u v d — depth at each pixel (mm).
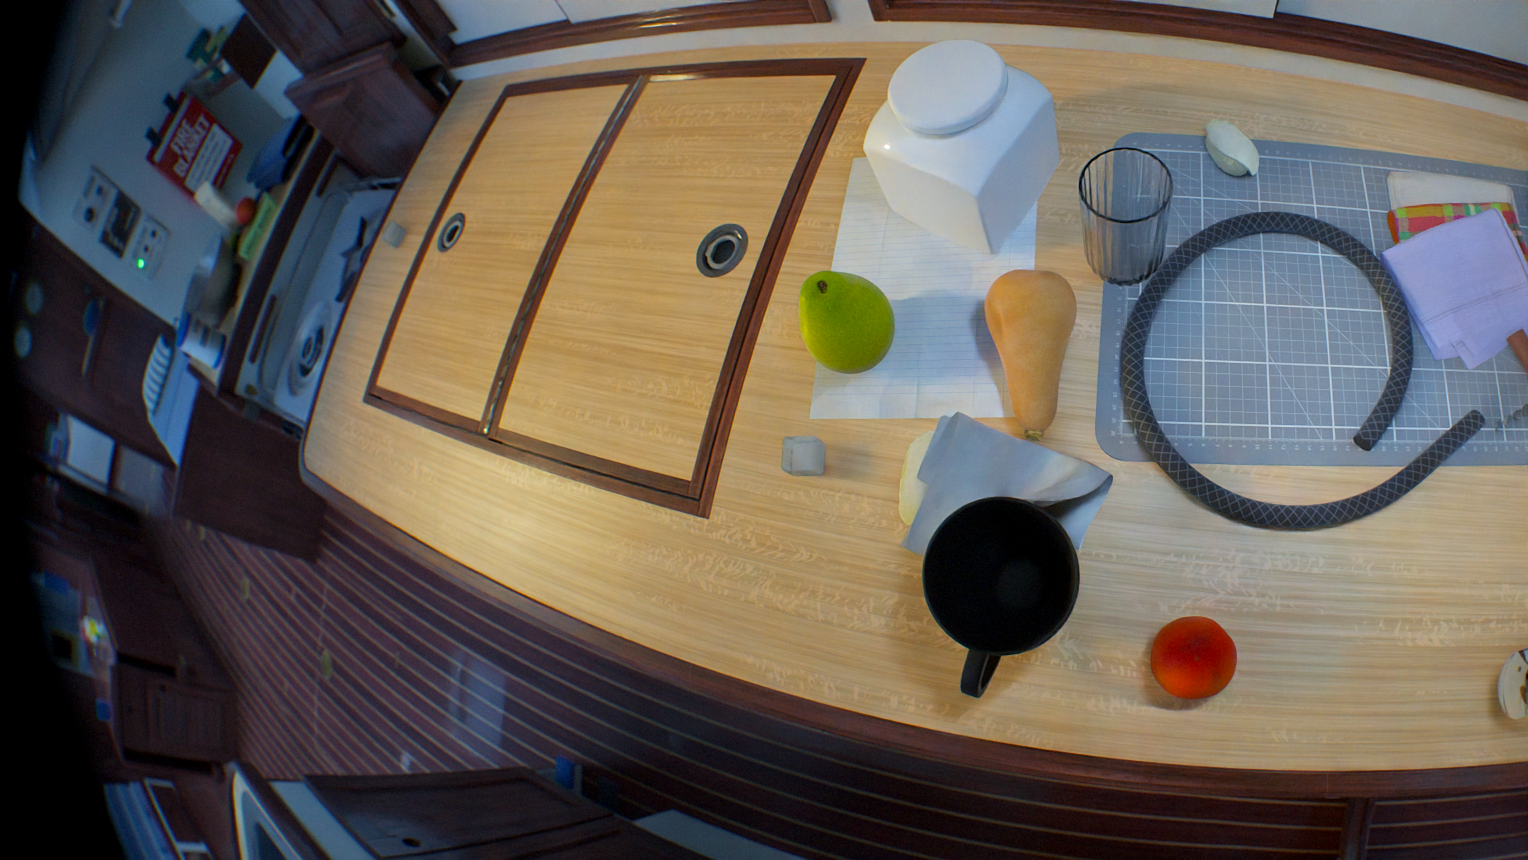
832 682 431
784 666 432
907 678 437
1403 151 629
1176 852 1154
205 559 941
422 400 480
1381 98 655
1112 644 455
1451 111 656
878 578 463
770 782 1148
